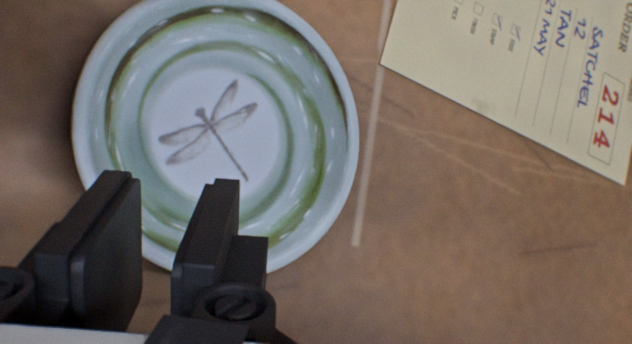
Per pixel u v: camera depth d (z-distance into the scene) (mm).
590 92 319
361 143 259
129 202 129
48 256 101
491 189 288
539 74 305
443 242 274
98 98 198
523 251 294
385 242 261
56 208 207
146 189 210
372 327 256
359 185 258
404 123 270
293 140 235
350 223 255
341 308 250
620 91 329
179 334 63
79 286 104
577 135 313
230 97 227
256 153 230
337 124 233
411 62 272
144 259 218
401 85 270
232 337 63
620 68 330
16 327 63
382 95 266
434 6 279
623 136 328
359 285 255
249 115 229
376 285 258
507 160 294
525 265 294
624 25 334
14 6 205
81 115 189
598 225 317
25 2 207
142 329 216
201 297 97
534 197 300
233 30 224
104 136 202
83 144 189
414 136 271
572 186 311
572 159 311
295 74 234
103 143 201
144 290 217
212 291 99
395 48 268
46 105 207
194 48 221
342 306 251
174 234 210
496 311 285
